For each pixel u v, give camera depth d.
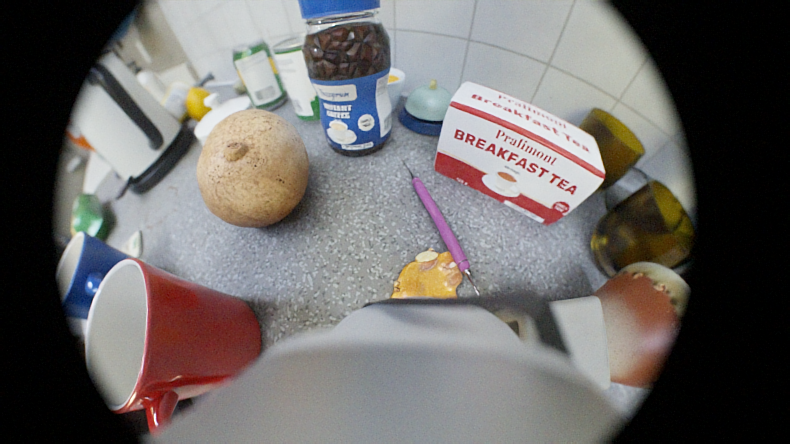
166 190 0.227
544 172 0.123
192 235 0.181
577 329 0.068
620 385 0.077
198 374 0.066
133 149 0.185
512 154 0.131
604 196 0.172
